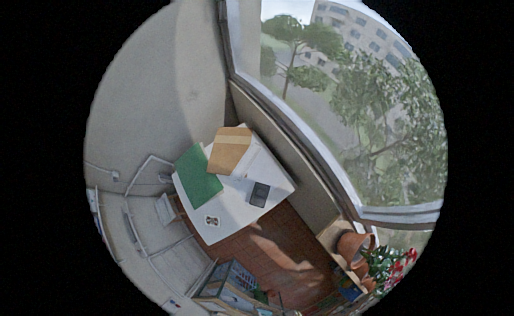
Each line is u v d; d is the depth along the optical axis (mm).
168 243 546
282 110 356
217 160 507
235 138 550
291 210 1227
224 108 709
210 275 610
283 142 433
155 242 393
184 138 650
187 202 437
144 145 375
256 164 519
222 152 524
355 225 279
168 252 451
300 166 425
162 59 147
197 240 1002
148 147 414
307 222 1038
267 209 458
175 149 651
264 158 530
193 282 355
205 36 190
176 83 308
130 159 303
